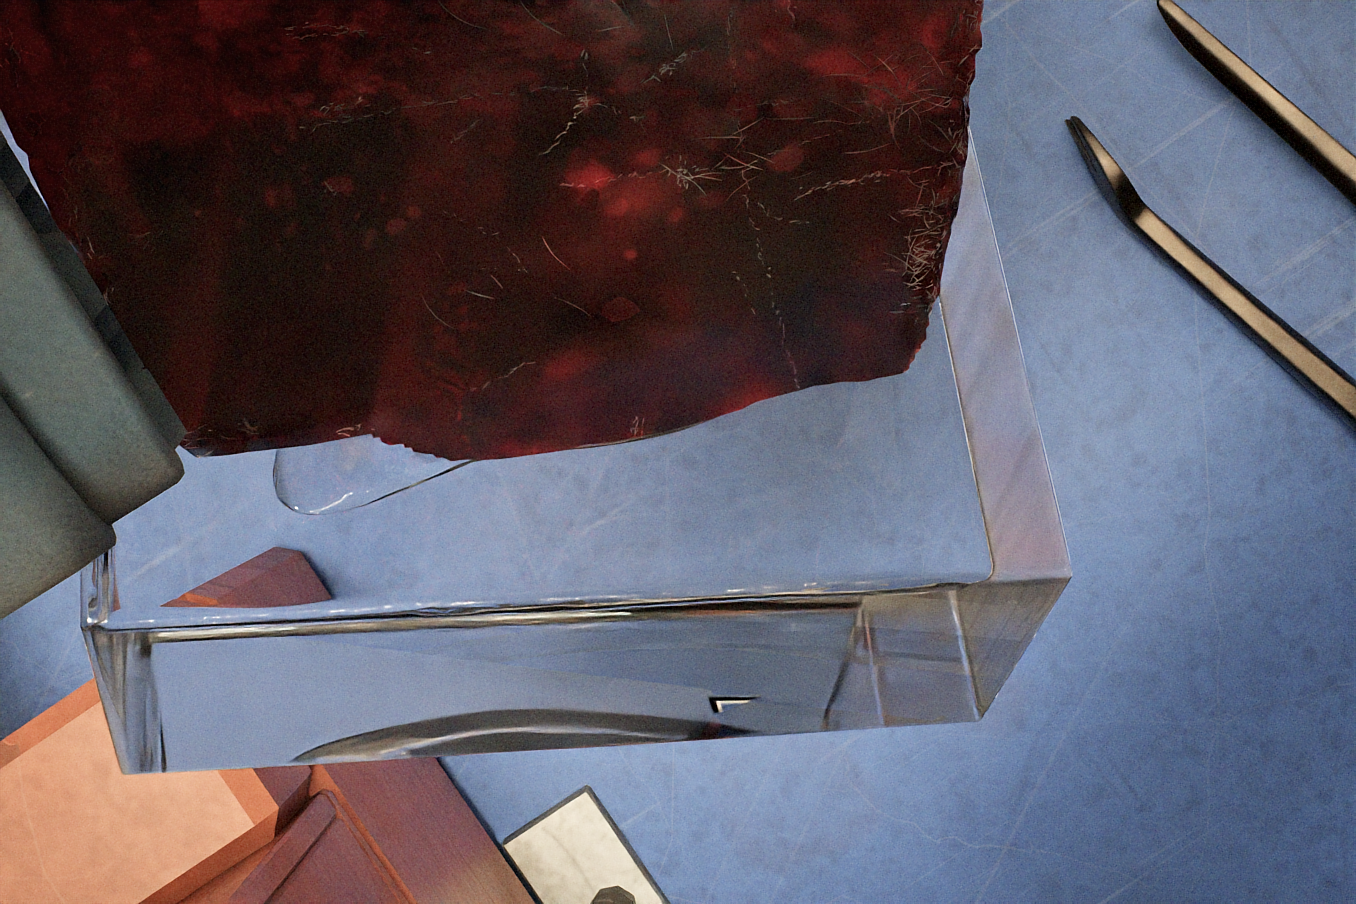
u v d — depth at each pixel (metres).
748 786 0.368
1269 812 0.367
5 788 0.270
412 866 0.310
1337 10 0.357
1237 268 0.361
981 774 0.367
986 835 0.368
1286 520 0.363
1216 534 0.364
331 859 0.279
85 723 0.269
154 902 0.272
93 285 0.064
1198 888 0.368
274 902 0.251
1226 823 0.367
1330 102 0.359
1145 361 0.362
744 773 0.367
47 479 0.065
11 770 0.269
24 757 0.269
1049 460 0.363
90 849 0.270
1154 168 0.360
